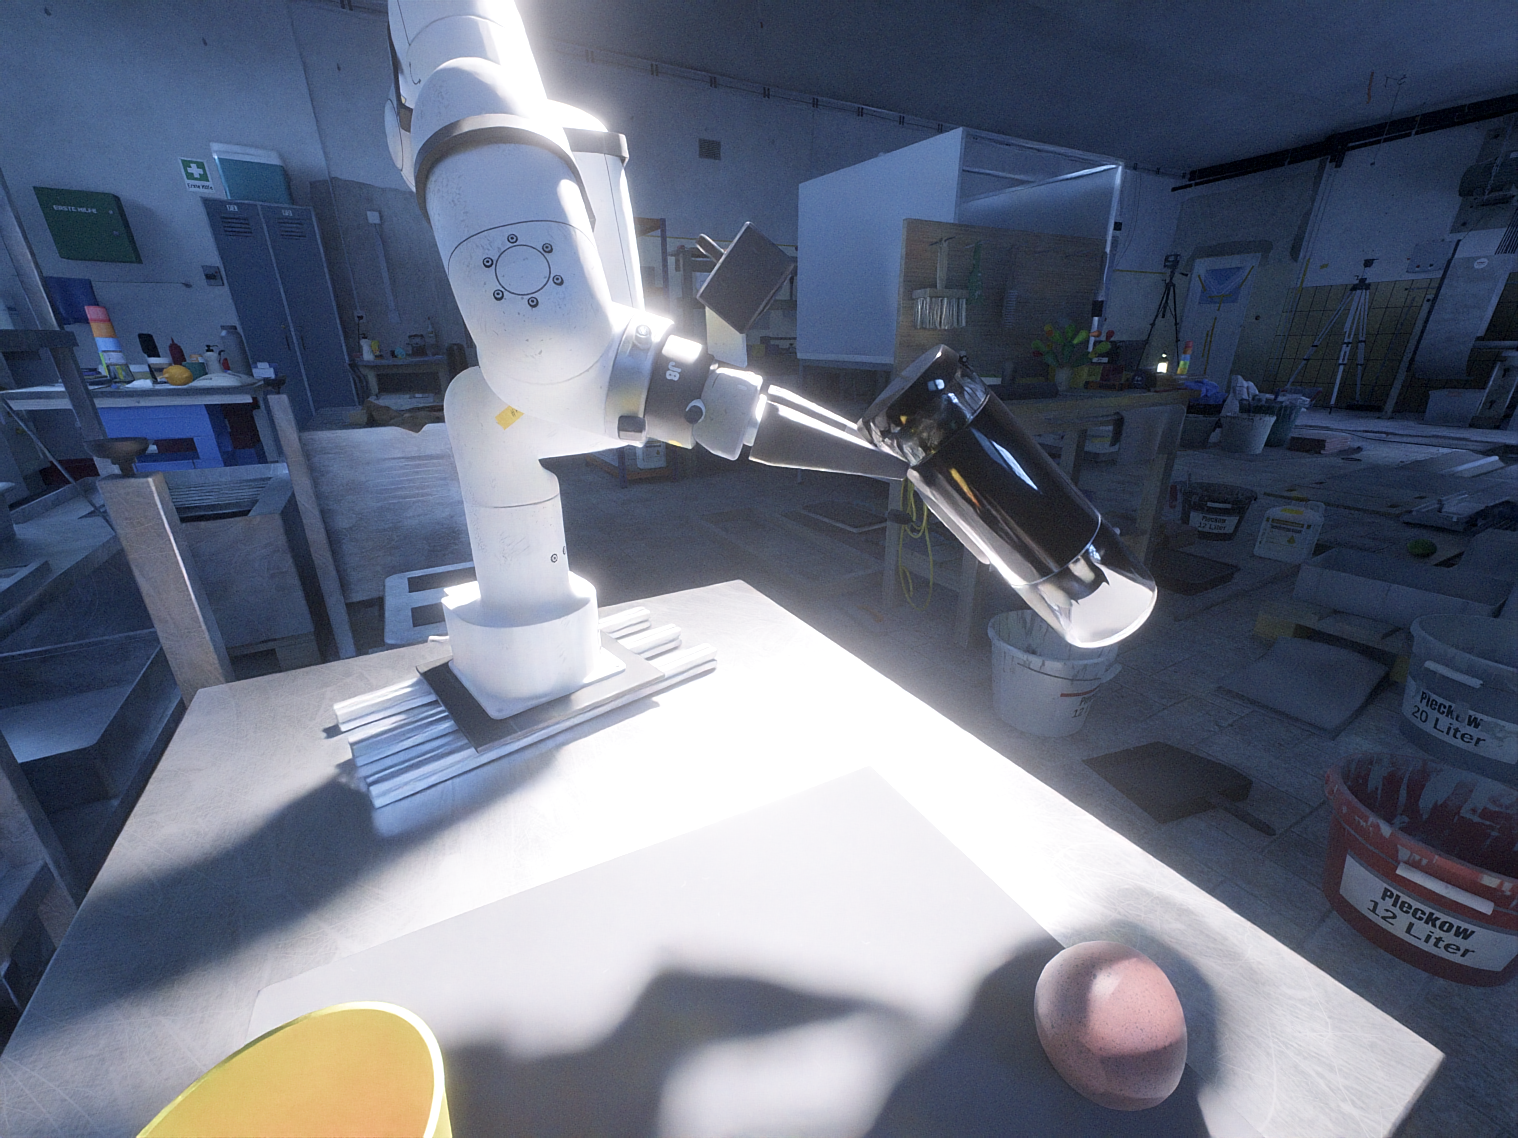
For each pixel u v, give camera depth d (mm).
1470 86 6511
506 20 377
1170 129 7578
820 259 3526
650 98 5636
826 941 360
